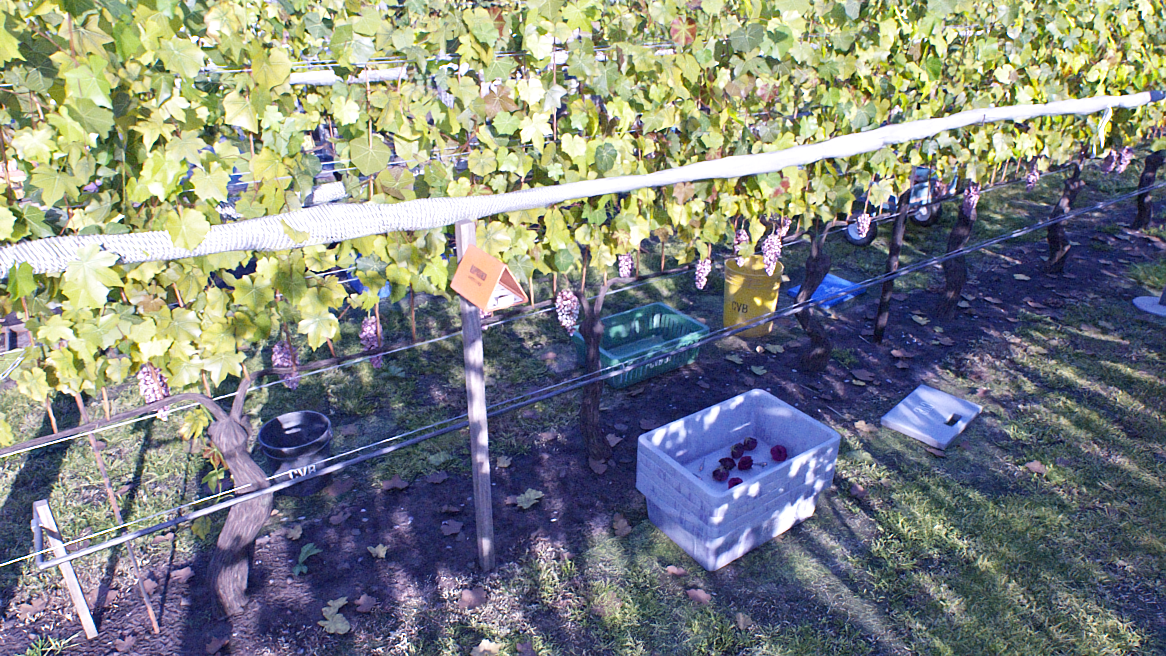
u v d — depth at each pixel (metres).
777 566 2.467
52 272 1.557
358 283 4.393
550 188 2.066
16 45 1.238
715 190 2.617
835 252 5.151
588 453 2.952
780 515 2.530
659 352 3.505
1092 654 2.140
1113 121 4.609
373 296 2.051
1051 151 4.039
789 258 5.062
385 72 4.373
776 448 2.704
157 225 1.678
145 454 2.976
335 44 1.826
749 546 2.504
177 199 1.774
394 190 2.024
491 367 3.659
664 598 2.337
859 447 3.079
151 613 2.138
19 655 2.076
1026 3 3.414
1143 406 3.392
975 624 2.244
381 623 2.220
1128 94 4.128
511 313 2.465
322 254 1.841
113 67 1.525
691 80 2.378
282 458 2.660
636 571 2.435
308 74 4.151
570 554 2.485
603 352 3.422
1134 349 3.895
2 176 5.626
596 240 2.499
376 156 1.959
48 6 1.393
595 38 2.409
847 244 5.354
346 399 3.371
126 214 1.518
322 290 1.941
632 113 2.240
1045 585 2.378
